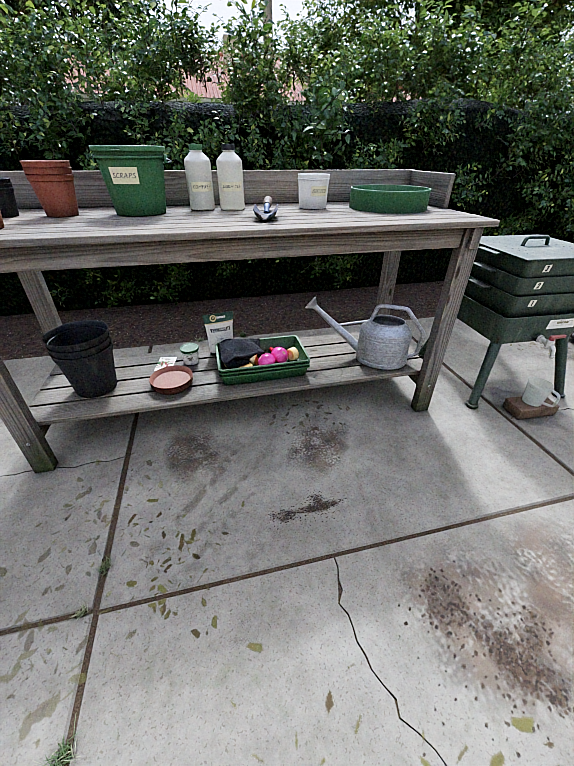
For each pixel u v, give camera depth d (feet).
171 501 3.780
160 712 2.358
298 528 3.516
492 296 4.821
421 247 3.682
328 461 4.282
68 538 3.413
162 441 4.562
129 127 6.783
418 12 7.167
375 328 4.657
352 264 9.257
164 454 4.366
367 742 2.244
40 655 2.619
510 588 3.042
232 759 2.177
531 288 4.427
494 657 2.619
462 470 4.173
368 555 3.284
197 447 4.462
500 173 8.657
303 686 2.477
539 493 3.896
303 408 5.167
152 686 2.472
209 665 2.575
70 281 7.846
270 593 2.998
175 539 3.409
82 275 7.817
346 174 4.667
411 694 2.442
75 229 3.021
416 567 3.191
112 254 3.021
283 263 8.745
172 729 2.289
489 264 4.834
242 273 8.659
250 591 3.011
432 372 4.720
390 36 7.167
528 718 2.337
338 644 2.690
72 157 6.679
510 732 2.284
